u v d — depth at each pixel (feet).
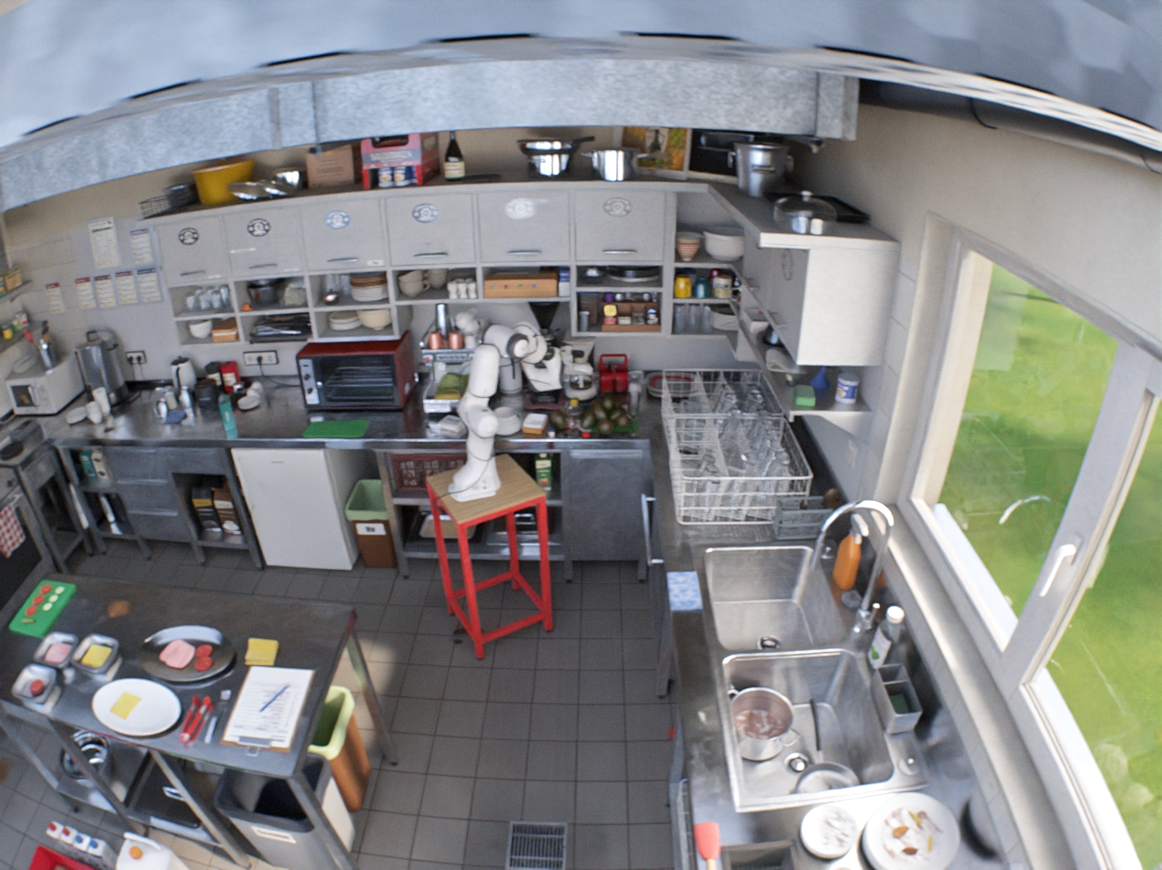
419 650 10.267
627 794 8.005
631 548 11.313
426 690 9.544
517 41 0.531
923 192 5.586
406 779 8.121
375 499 12.286
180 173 10.281
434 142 9.860
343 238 10.021
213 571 11.714
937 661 5.333
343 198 9.225
